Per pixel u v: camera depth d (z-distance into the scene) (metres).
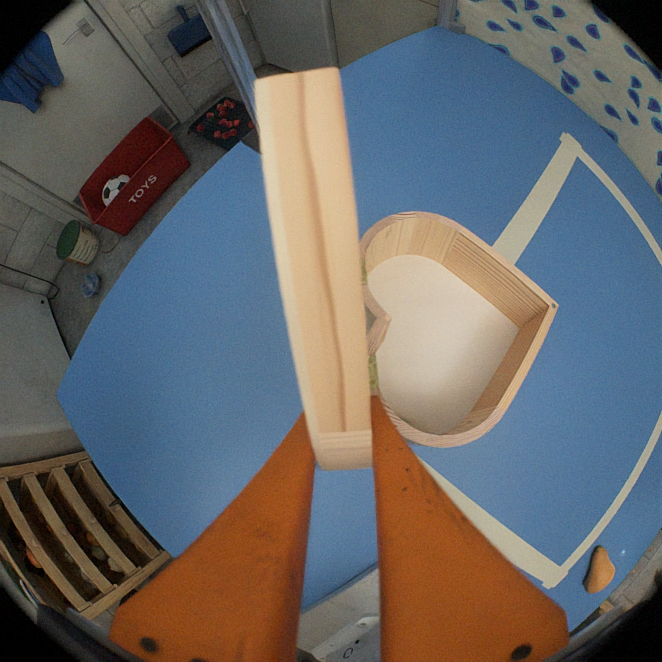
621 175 0.325
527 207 0.339
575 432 0.300
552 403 0.310
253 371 0.350
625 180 0.324
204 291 0.367
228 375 0.352
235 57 0.216
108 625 0.501
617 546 0.247
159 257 0.381
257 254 0.365
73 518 0.792
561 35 0.204
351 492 0.324
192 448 0.347
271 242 0.365
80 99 0.681
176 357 0.361
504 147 0.352
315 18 0.735
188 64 0.978
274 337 0.352
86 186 1.069
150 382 0.362
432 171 0.357
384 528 0.063
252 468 0.337
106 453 0.359
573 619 0.222
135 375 0.365
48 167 0.805
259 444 0.340
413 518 0.064
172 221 0.385
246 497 0.074
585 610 0.221
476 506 0.306
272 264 0.362
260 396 0.346
